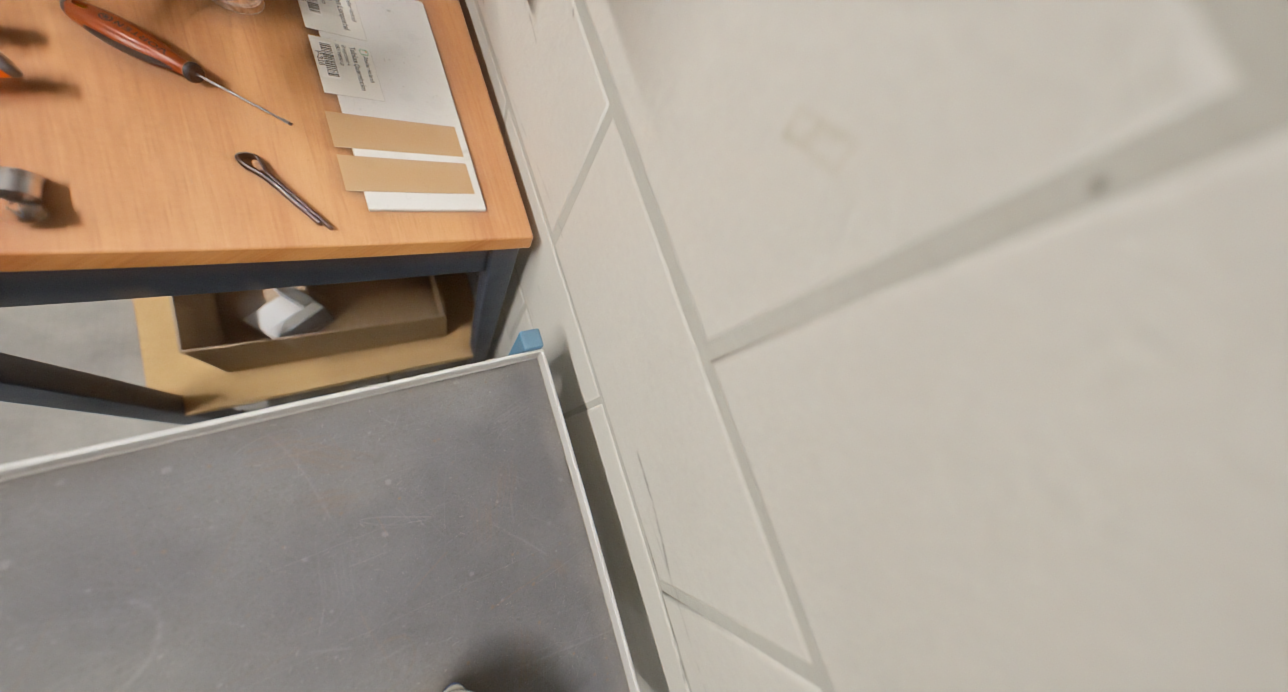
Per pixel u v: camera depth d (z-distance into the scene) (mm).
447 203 461
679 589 388
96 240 326
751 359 234
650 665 506
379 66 473
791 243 195
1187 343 105
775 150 193
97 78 358
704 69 221
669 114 254
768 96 190
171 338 781
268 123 405
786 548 243
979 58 126
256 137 397
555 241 492
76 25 364
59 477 291
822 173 175
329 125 425
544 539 416
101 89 357
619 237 344
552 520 425
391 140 452
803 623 248
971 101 130
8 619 269
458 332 1024
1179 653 119
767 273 212
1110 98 108
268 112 396
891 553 184
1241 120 96
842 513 202
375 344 904
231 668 299
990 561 151
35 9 356
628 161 309
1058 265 120
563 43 358
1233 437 103
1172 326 106
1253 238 96
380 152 442
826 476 205
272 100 413
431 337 981
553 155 435
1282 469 100
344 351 885
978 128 129
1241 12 94
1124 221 109
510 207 506
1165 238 104
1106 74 108
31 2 356
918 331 154
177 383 767
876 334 167
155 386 754
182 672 289
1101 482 123
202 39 402
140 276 388
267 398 819
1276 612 106
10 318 866
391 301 968
